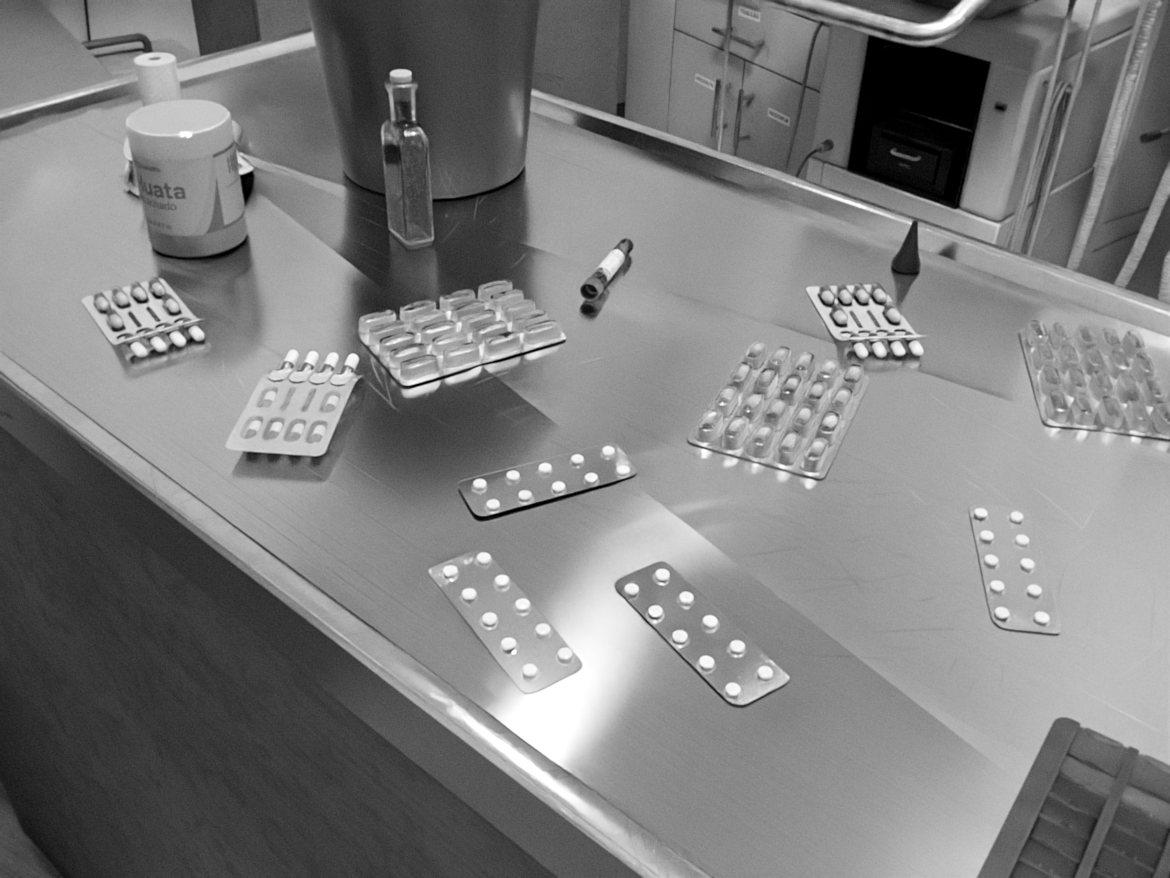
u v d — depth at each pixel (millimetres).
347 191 1018
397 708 557
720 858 492
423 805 594
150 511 664
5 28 1651
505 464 708
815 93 2532
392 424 739
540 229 970
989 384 797
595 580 628
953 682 575
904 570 641
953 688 572
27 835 1493
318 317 844
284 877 812
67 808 1232
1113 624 612
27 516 849
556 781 503
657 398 771
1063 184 2157
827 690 569
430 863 622
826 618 609
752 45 2587
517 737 522
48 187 1011
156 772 919
